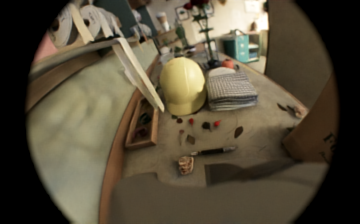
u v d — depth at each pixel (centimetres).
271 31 69.8
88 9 8.6
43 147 6.8
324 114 5.2
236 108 29.2
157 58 145.1
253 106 28.1
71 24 5.7
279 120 20.9
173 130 33.3
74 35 8.1
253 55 198.5
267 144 18.7
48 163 6.8
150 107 45.9
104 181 18.7
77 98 19.3
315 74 37.9
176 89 32.3
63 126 13.4
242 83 29.0
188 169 20.9
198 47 90.0
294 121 18.0
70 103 16.7
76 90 19.1
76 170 12.9
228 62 43.9
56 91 12.3
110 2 15.6
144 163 27.4
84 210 8.7
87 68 23.9
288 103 22.5
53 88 11.2
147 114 41.2
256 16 149.5
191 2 30.1
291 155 13.4
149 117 41.5
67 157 12.0
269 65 105.2
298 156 11.2
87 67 23.9
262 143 19.5
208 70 56.3
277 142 17.6
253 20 160.6
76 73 19.2
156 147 30.5
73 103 17.7
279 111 22.6
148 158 28.3
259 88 32.3
